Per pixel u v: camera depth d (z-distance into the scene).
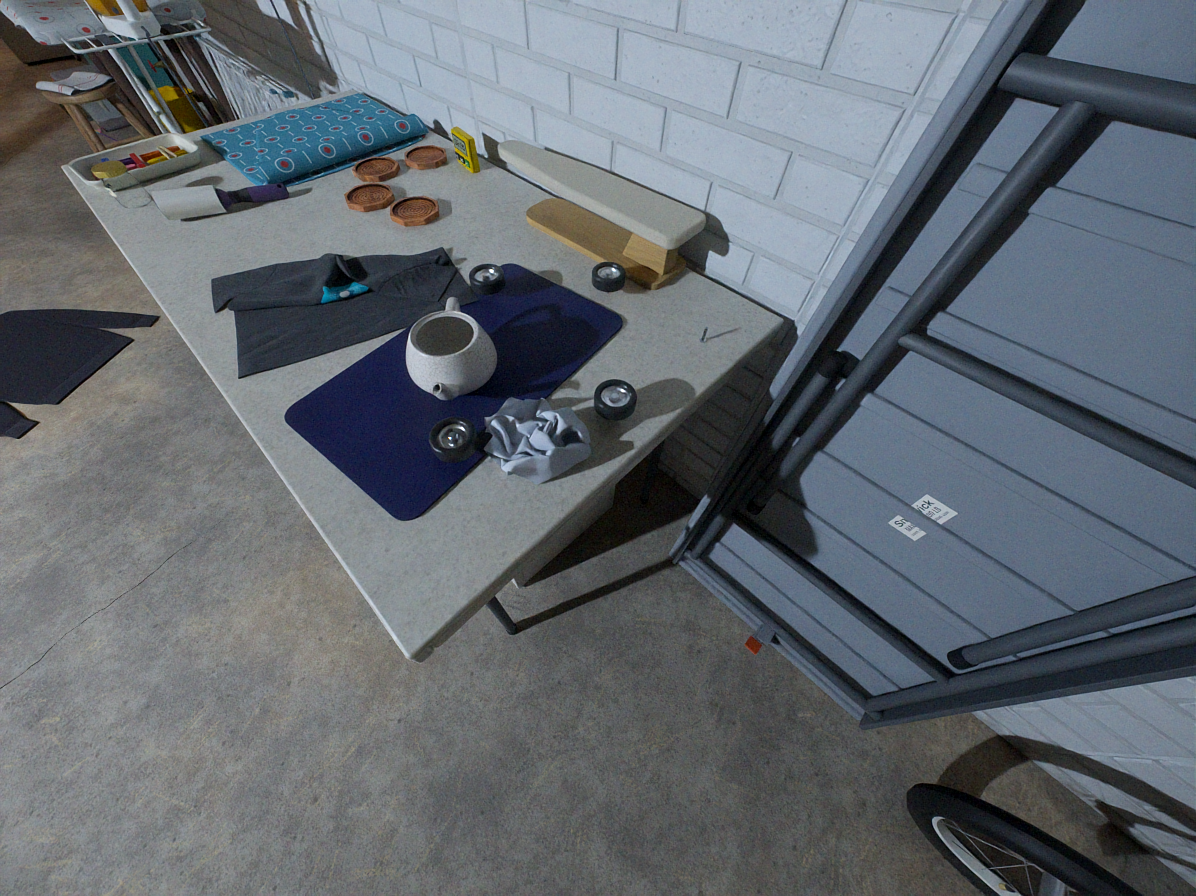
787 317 0.753
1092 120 0.379
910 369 0.574
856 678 0.965
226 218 0.897
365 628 1.139
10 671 1.081
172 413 1.538
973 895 0.870
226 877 0.876
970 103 0.390
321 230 0.876
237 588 1.196
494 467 0.563
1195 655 0.495
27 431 1.486
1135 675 0.535
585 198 0.750
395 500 0.530
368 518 0.521
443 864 0.887
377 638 1.125
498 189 0.976
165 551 1.254
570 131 0.849
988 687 0.695
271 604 1.172
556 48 0.763
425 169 1.027
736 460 0.818
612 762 0.982
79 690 1.058
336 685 1.065
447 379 0.574
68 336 1.741
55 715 1.030
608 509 1.319
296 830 0.916
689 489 1.355
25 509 1.326
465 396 0.626
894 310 0.544
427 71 1.052
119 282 1.954
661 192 0.783
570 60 0.757
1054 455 0.514
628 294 0.767
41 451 1.444
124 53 2.832
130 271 2.000
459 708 1.039
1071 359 0.463
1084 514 0.516
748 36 0.556
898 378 0.589
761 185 0.652
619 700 1.050
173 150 1.043
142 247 0.835
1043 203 0.415
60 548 1.258
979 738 1.015
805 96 0.550
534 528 0.515
